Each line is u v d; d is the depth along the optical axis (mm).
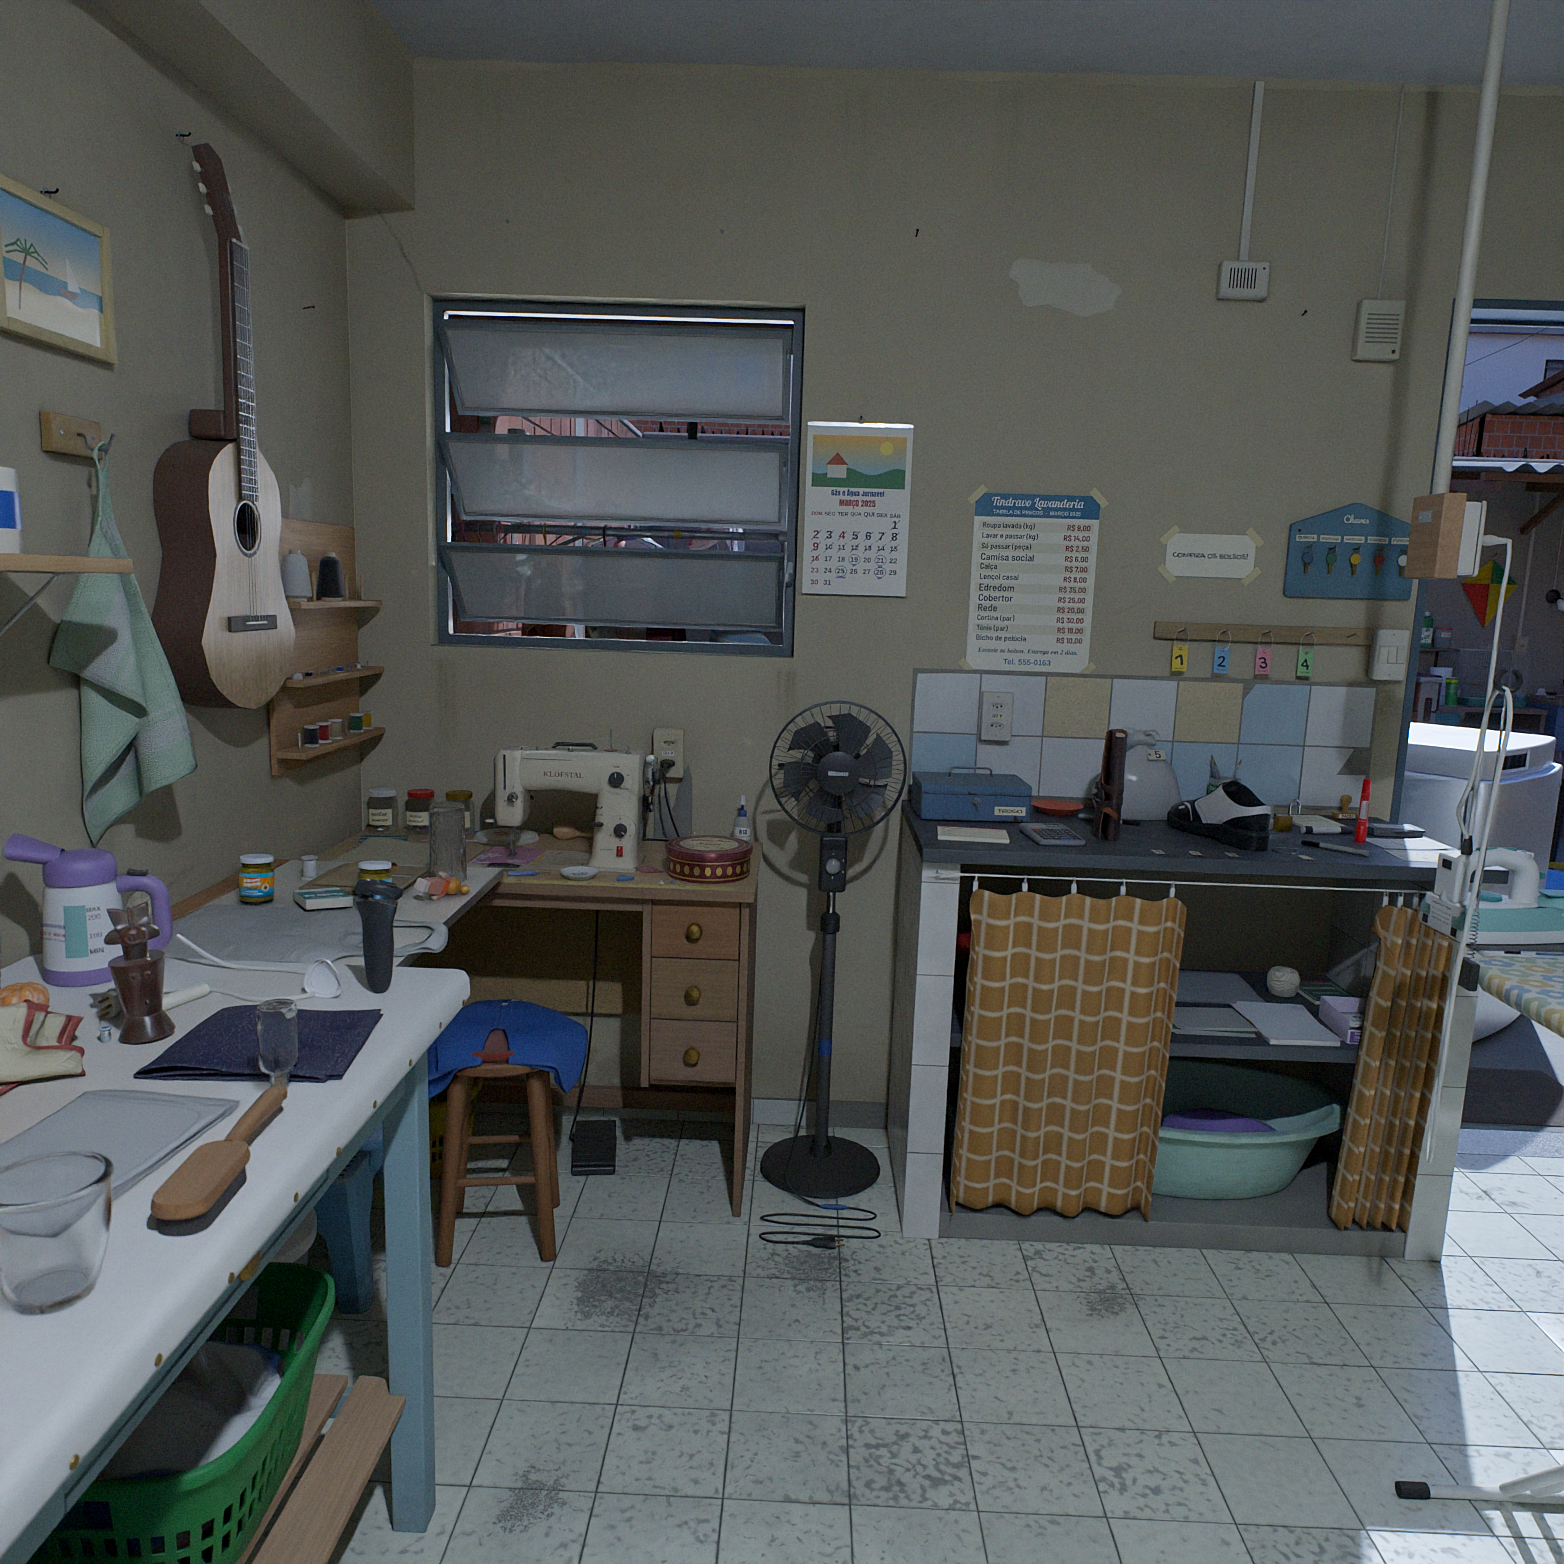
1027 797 2643
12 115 1599
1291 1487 1865
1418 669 7602
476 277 2739
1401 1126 2458
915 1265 2447
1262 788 2883
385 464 2814
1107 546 2803
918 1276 2408
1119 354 2729
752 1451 1904
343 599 2749
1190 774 2882
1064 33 2433
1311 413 2739
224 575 2028
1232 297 2675
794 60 2600
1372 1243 2529
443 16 2446
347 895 2100
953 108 2649
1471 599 7497
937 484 2789
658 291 2732
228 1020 1403
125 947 1353
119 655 1742
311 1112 1206
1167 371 2733
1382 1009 2369
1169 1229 2536
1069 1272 2440
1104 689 2853
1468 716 7644
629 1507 1781
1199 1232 2535
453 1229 2384
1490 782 3544
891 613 2841
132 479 1909
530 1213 2598
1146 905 2349
